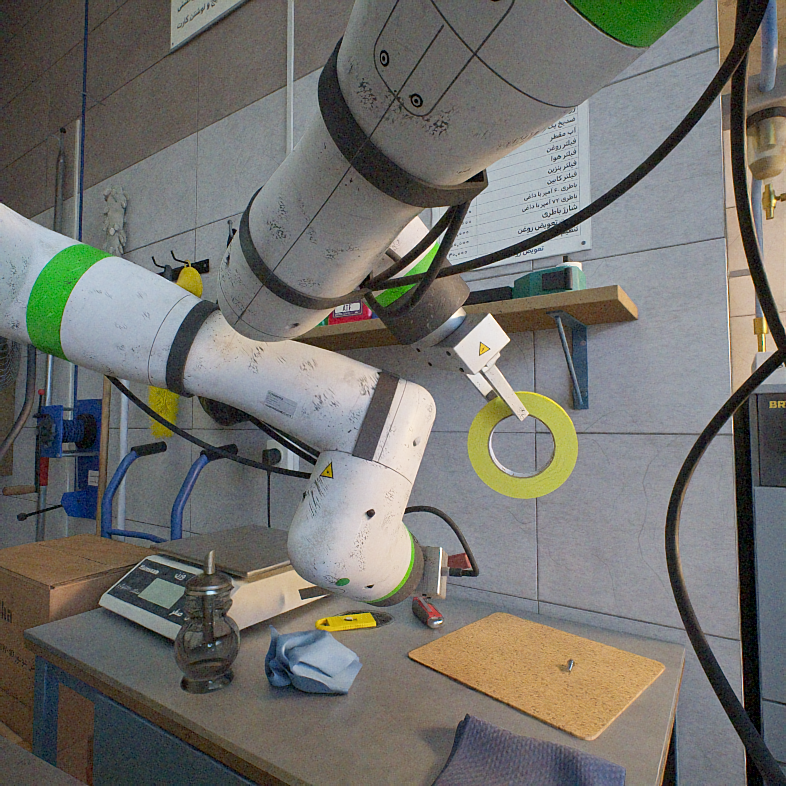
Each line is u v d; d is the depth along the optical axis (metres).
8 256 0.450
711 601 0.734
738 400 0.318
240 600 0.776
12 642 0.981
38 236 0.498
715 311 0.745
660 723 0.553
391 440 0.501
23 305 0.484
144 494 1.556
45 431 1.621
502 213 0.933
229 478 1.337
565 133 0.874
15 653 0.972
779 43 1.287
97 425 1.719
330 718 0.564
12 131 2.251
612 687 0.622
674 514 0.312
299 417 0.512
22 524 2.030
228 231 1.381
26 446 2.040
